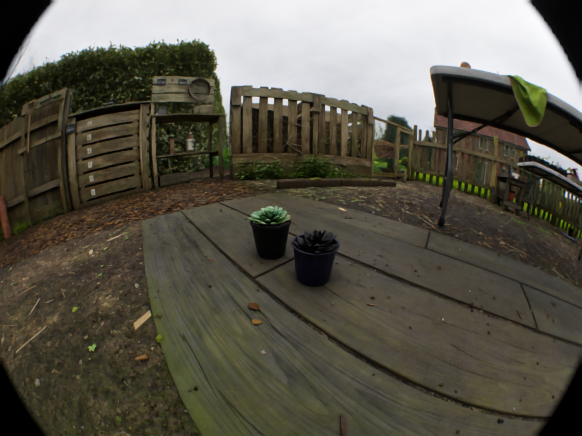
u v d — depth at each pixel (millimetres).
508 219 908
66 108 613
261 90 1773
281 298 330
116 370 127
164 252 464
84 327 157
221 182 1861
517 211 1116
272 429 120
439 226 712
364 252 496
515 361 81
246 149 1968
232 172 2121
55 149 682
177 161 3199
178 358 188
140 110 1294
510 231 626
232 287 354
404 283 363
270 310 301
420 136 2676
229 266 425
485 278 309
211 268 412
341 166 2412
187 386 152
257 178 1912
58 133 607
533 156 745
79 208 1033
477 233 617
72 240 456
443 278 349
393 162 3010
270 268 427
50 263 258
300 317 294
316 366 200
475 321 205
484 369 112
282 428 122
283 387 172
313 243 370
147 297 293
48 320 106
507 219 904
